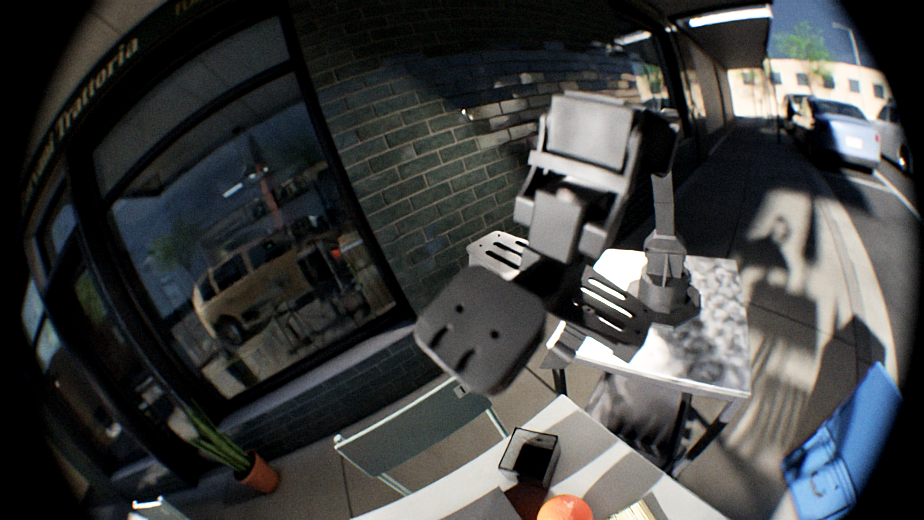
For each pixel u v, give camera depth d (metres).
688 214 2.108
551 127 0.118
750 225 1.450
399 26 0.922
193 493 0.688
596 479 0.277
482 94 1.233
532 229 0.133
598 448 0.324
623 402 0.758
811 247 0.780
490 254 0.207
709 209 2.003
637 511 0.193
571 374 1.233
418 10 0.928
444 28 1.021
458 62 1.120
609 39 1.572
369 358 1.318
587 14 1.400
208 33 0.507
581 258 0.146
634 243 2.085
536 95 1.390
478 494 0.322
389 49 0.948
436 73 1.091
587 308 0.167
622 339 0.126
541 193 0.119
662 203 0.382
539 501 0.280
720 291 0.420
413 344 1.427
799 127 1.838
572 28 1.369
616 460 0.290
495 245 0.210
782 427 0.337
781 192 1.511
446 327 0.106
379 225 1.181
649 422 0.636
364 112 1.002
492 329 0.098
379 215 1.169
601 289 0.162
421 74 1.064
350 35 0.840
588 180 0.111
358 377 1.311
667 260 0.442
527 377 1.334
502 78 1.256
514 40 1.212
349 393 1.306
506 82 1.274
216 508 0.646
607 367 0.447
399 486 0.497
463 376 0.090
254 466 0.846
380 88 0.998
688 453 0.375
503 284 0.108
